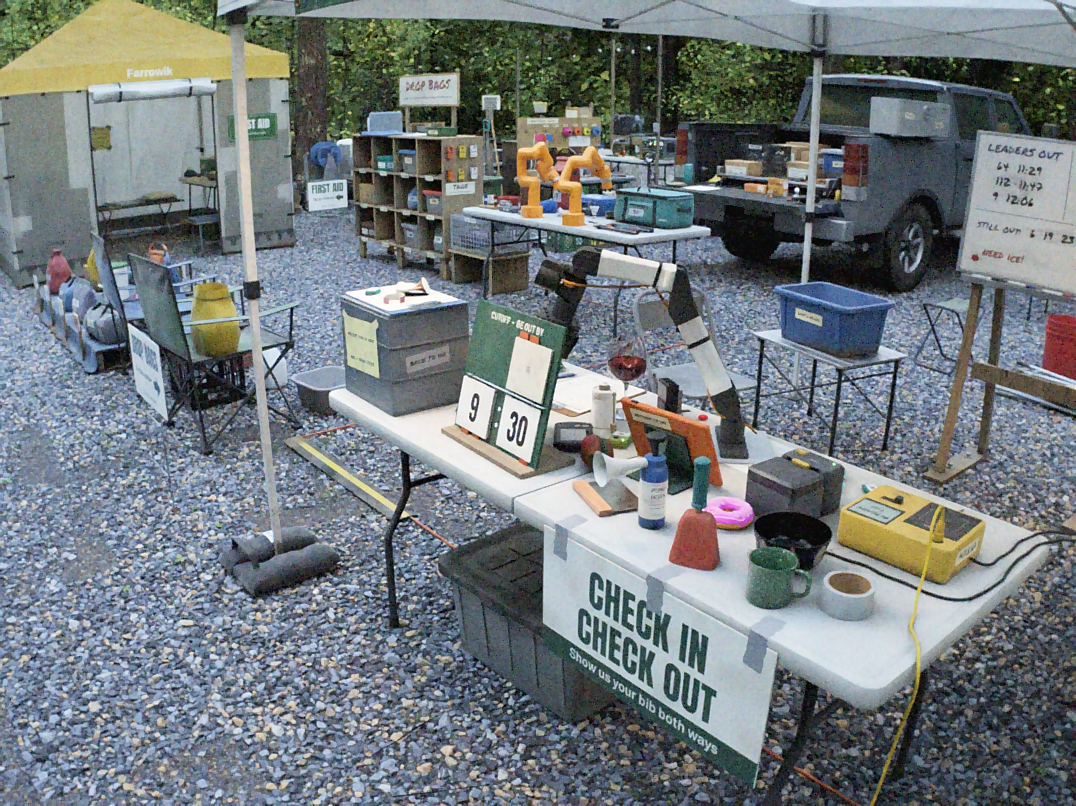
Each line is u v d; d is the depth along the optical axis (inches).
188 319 235.31
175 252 376.20
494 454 84.51
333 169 486.63
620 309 265.13
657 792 81.58
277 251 369.03
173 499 138.60
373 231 339.68
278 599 114.63
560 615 74.74
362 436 170.61
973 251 141.07
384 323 92.67
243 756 85.97
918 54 150.54
